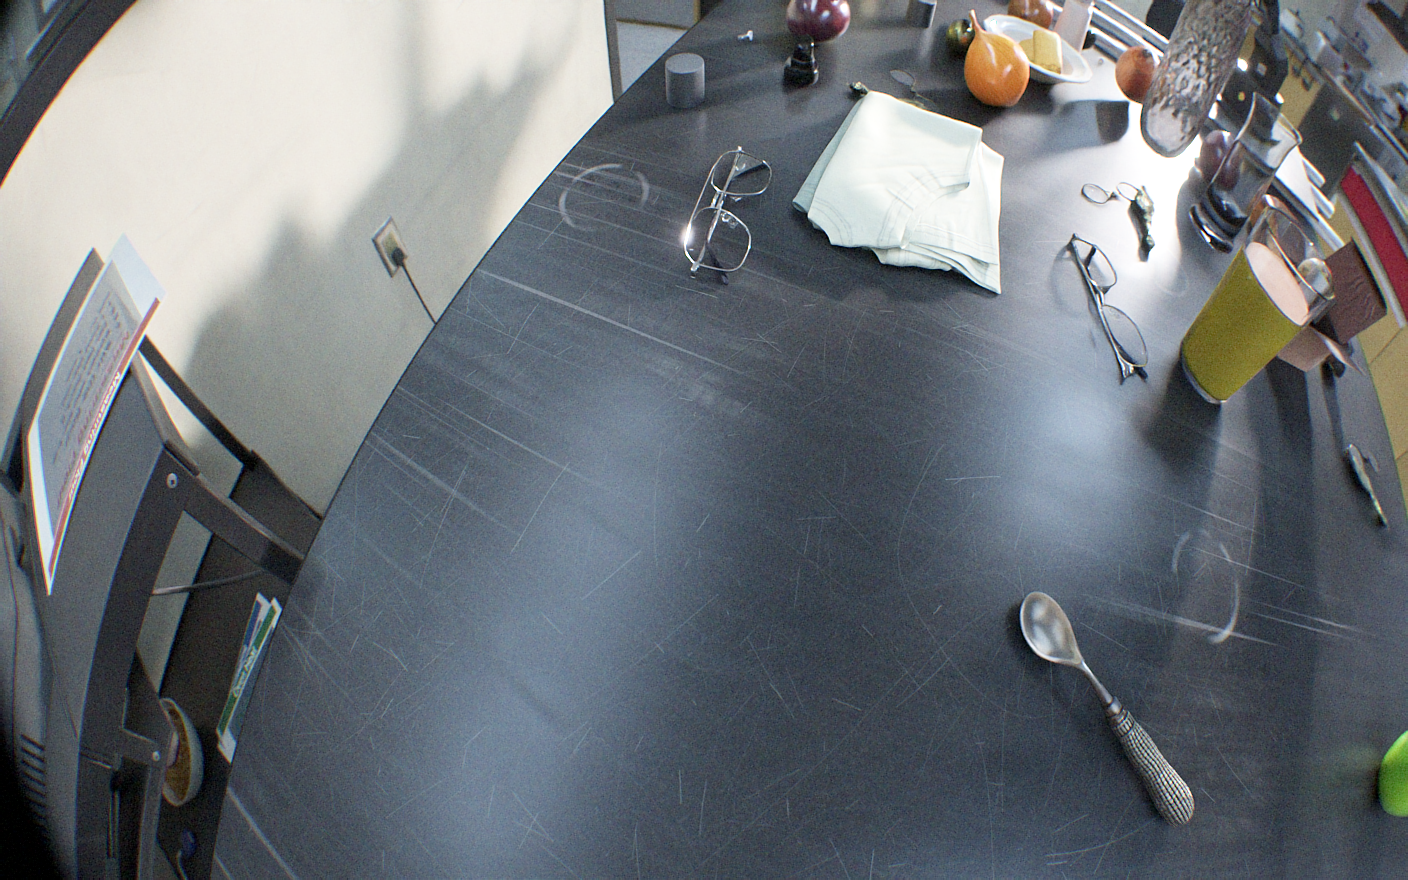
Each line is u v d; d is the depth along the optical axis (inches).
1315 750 8.83
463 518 10.82
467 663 9.23
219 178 18.31
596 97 62.39
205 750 13.10
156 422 6.14
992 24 25.86
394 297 39.22
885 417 13.54
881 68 23.16
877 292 15.67
